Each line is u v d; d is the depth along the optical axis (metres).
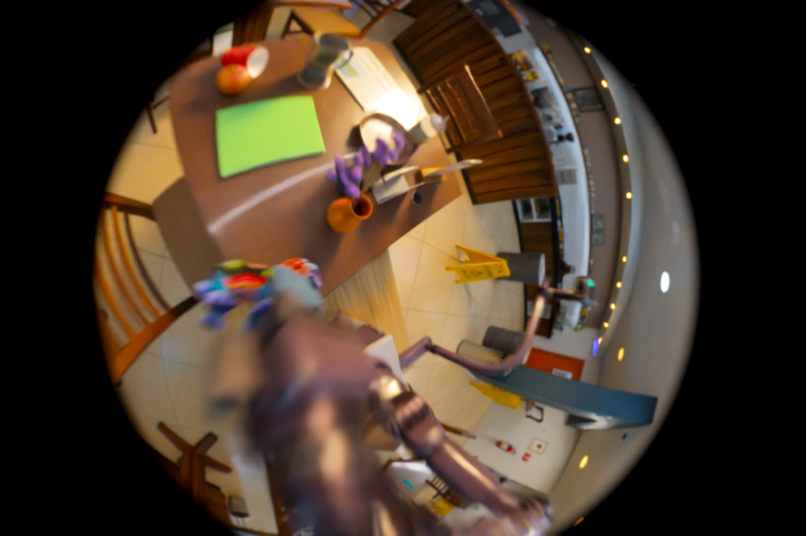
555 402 1.215
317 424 0.051
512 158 1.390
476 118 0.639
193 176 0.179
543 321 3.994
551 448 2.114
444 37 0.783
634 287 1.571
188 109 0.110
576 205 2.461
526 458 2.276
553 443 2.185
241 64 0.124
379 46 0.351
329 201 0.374
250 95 0.199
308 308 0.108
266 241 0.302
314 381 0.055
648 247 1.044
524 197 1.553
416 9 0.886
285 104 0.253
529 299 4.032
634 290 1.561
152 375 0.341
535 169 1.290
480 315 2.492
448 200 0.628
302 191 0.334
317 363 0.060
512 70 0.709
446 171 0.513
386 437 0.953
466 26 0.572
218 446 0.559
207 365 0.642
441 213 1.745
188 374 0.543
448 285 1.909
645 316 1.040
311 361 0.059
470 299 2.244
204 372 0.622
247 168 0.249
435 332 1.854
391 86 0.413
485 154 1.582
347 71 0.316
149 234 0.376
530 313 4.271
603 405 0.789
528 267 2.203
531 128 1.067
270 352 0.065
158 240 0.428
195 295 0.370
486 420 3.679
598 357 2.763
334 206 0.325
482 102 0.567
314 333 0.075
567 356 3.470
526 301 4.179
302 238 0.348
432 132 0.469
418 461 0.749
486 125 0.635
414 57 1.132
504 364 0.349
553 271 3.130
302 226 0.345
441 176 0.563
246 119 0.211
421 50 1.023
